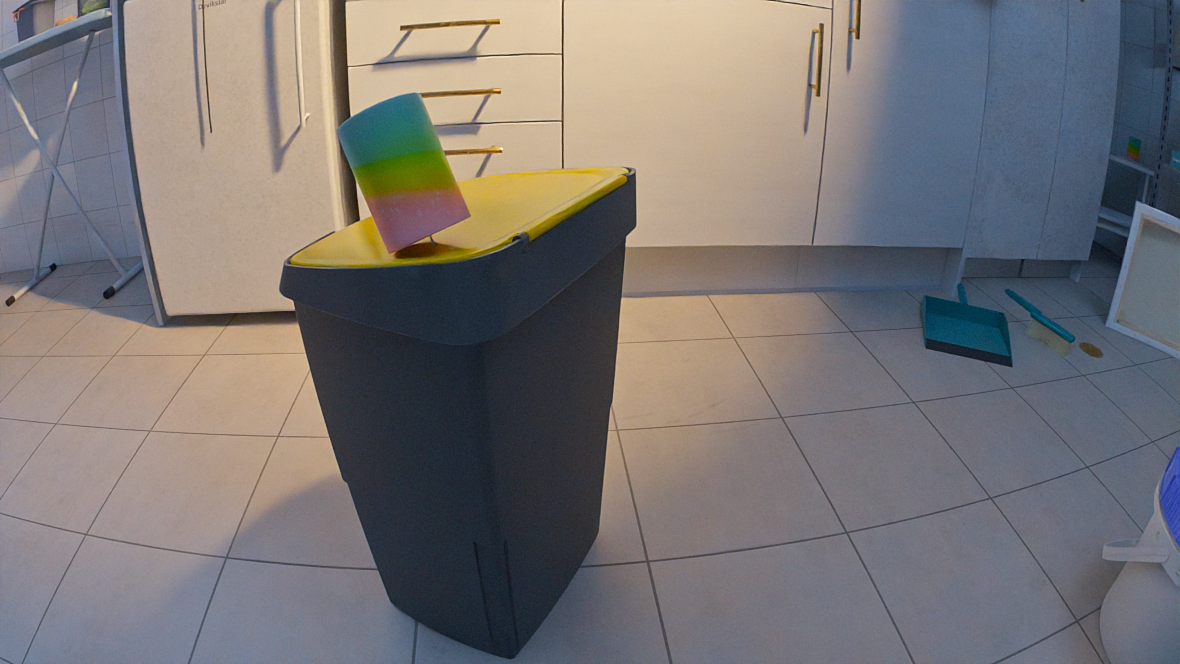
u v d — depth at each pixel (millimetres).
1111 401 1049
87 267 1784
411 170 410
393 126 402
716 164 1343
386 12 1133
